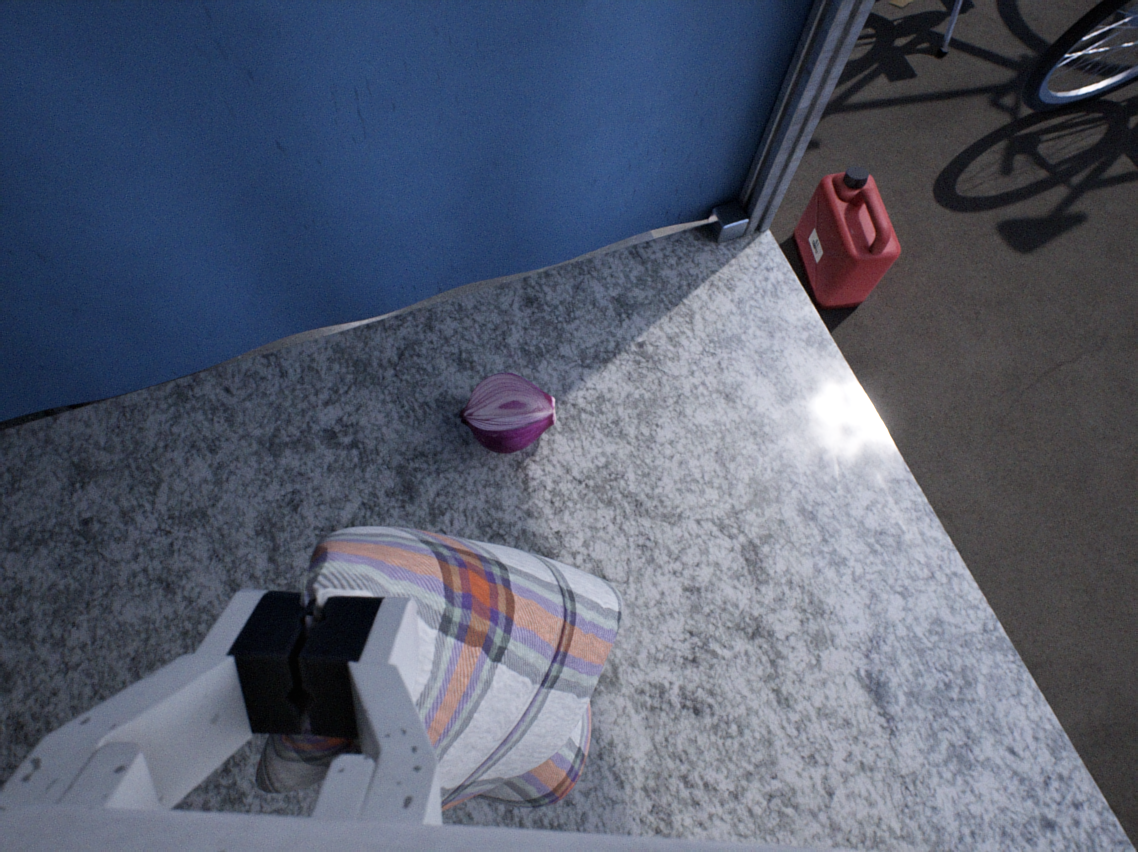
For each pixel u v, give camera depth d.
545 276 0.715
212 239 0.538
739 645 0.582
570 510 0.622
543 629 0.203
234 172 0.490
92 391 0.638
